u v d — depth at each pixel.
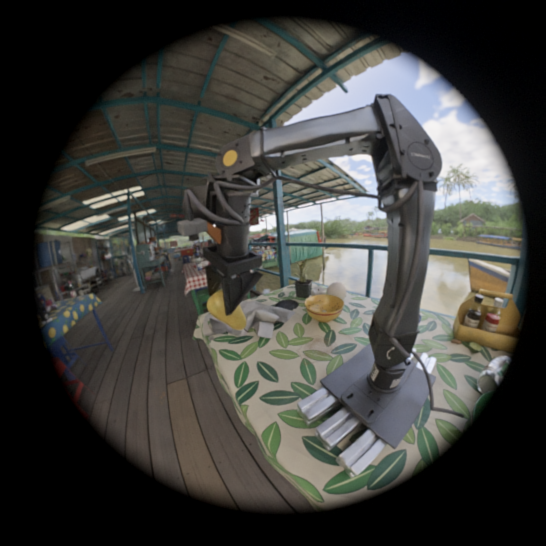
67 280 2.127
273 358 0.380
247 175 0.216
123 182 2.239
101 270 4.371
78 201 1.666
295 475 0.103
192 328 1.683
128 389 0.665
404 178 0.114
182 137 1.711
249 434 0.558
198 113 1.295
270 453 0.152
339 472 0.097
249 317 0.509
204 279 1.441
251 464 0.385
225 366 0.350
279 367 0.346
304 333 0.484
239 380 0.305
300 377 0.308
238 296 0.263
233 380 0.304
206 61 0.608
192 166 2.716
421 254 0.136
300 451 0.142
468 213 19.910
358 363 0.276
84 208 2.109
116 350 1.045
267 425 0.194
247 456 0.428
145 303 2.404
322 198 5.301
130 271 5.912
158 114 1.064
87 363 0.708
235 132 1.828
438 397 0.153
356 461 0.095
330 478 0.090
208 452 0.418
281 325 0.544
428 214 0.122
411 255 0.141
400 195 0.130
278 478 0.315
